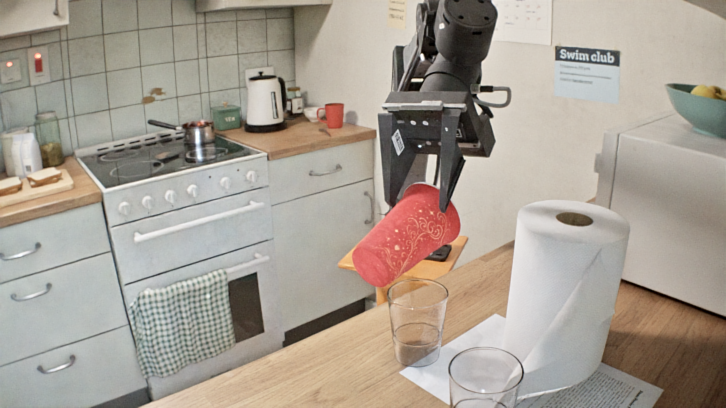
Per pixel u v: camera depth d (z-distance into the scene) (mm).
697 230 720
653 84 1194
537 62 1453
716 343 658
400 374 655
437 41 564
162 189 1536
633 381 605
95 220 1418
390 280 510
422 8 618
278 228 1900
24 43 1550
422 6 619
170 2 1915
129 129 1950
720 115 745
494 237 1745
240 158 1704
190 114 2122
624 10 1198
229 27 2131
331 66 2204
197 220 1585
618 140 803
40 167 1534
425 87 569
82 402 1491
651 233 787
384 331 751
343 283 2197
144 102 1964
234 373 650
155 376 1655
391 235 515
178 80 2042
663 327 717
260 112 2022
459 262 1900
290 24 2331
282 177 1855
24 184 1400
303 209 1956
